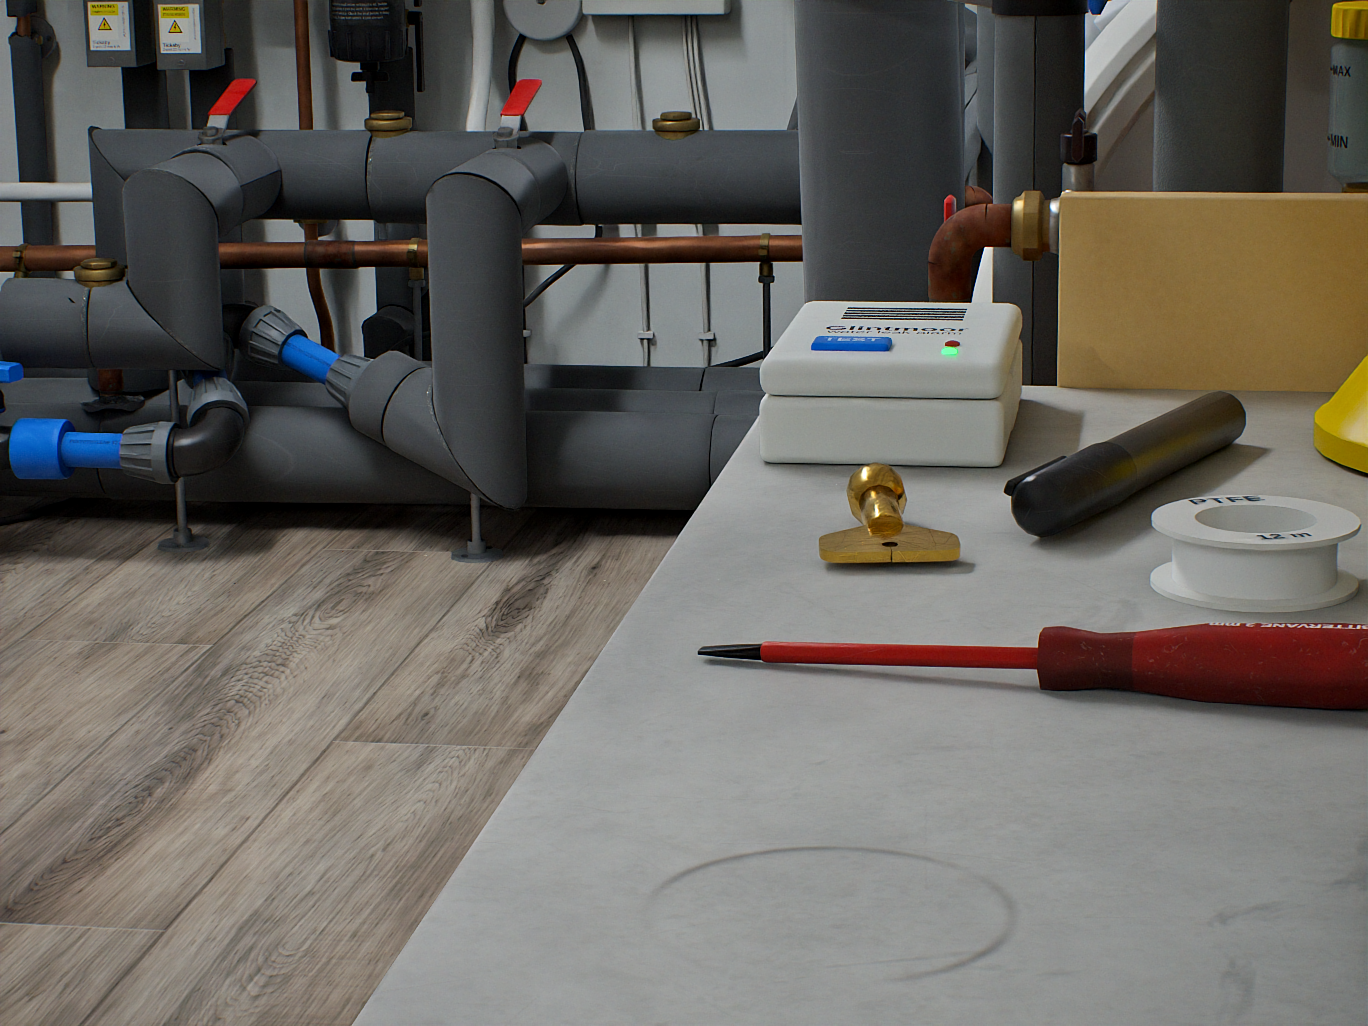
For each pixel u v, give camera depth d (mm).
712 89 3200
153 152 2924
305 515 2893
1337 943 477
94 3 3093
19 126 3264
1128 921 488
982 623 663
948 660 620
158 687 2338
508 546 2761
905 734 586
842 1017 451
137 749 2186
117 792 2092
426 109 3256
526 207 2661
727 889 505
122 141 2937
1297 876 506
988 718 595
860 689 616
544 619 2514
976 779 559
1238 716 594
